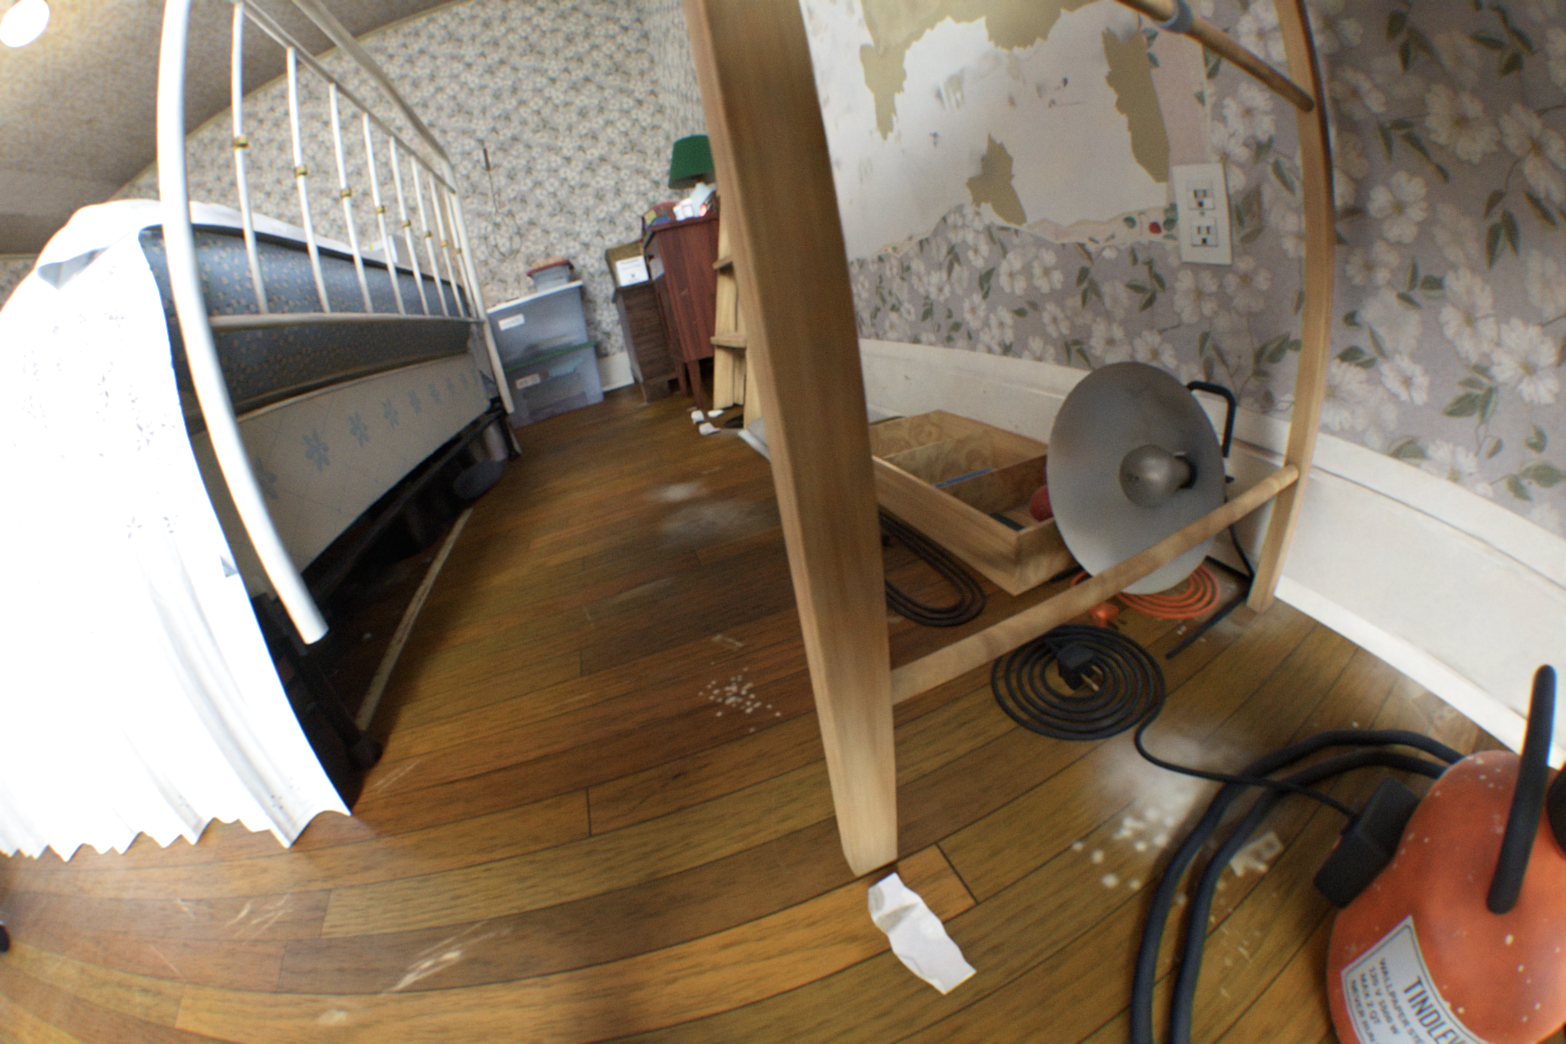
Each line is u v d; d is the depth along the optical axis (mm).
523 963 274
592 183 2489
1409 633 274
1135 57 360
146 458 252
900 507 769
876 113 863
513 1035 223
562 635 662
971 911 274
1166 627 450
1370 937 108
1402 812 137
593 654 612
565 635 660
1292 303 342
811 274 151
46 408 174
